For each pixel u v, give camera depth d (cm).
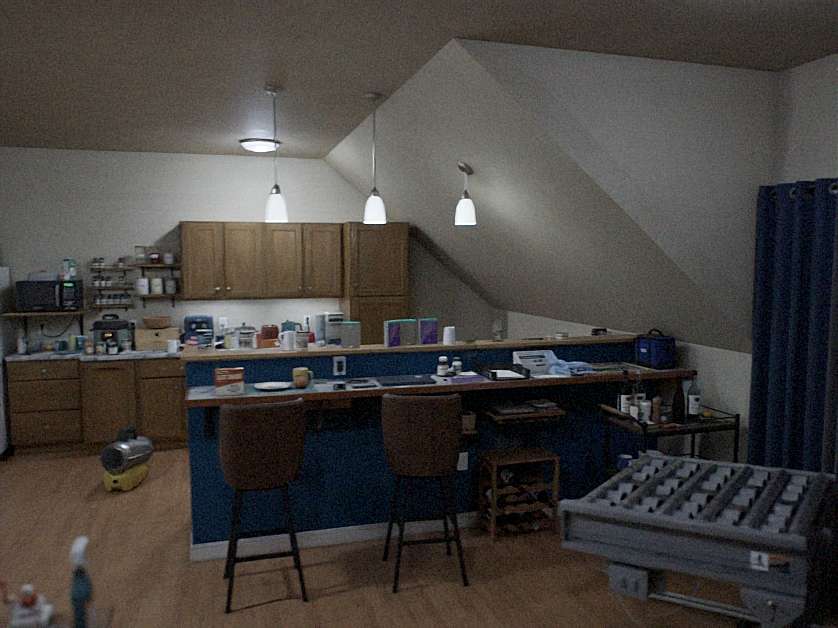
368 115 487.5
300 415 339.6
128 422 608.4
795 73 361.2
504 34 310.6
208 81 391.9
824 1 268.3
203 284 646.5
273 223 662.5
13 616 183.3
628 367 445.5
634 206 352.0
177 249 667.0
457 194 508.2
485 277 669.9
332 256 680.9
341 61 353.2
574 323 594.9
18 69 363.7
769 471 318.0
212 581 370.8
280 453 338.9
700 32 306.8
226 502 399.1
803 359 348.1
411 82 390.3
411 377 405.7
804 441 340.3
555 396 458.1
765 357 371.1
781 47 327.9
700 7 276.0
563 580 371.9
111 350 602.4
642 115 348.9
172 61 351.5
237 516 341.3
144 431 612.5
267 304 697.3
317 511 415.9
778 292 355.1
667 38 315.6
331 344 668.4
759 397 372.3
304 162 696.3
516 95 327.5
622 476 318.4
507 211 467.5
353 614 336.5
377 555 403.9
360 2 271.4
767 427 363.6
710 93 360.1
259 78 386.0
